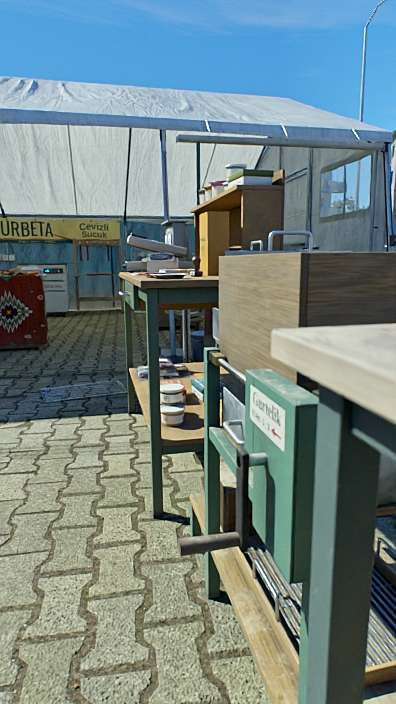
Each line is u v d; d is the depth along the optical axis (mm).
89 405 2788
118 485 1783
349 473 339
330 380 275
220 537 599
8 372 3653
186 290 1443
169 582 1241
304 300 636
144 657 1006
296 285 640
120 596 1193
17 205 7475
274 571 1017
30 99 4425
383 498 726
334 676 372
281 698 727
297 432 504
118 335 5462
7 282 4381
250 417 645
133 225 8198
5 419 2558
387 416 223
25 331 4489
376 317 666
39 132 6028
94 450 2120
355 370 248
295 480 515
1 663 995
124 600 1176
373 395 233
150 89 5537
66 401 2877
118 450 2116
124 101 4243
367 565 359
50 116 3389
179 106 4600
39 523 1529
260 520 627
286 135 3796
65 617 1122
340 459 335
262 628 866
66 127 6027
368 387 237
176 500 1673
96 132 6217
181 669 975
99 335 5474
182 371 2403
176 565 1310
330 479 348
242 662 991
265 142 3698
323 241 5366
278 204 1771
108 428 2408
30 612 1141
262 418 598
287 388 560
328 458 349
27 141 6159
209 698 910
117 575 1270
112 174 7058
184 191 7571
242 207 1745
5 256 7557
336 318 652
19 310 4464
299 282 631
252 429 641
